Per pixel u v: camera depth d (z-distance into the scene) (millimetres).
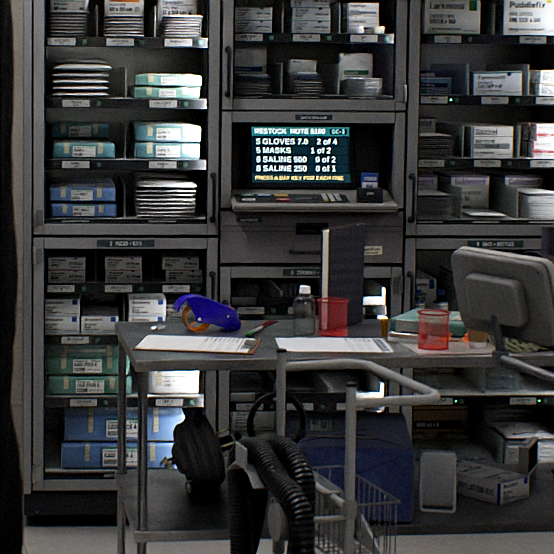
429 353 4090
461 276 3407
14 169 6125
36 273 5419
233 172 5701
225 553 5233
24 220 5402
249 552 3659
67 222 5417
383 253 5482
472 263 3362
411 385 3563
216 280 5456
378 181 5734
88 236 5451
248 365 4006
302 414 3847
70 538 5387
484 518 4155
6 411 1751
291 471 3471
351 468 3384
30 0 5343
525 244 5508
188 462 4343
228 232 5445
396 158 5457
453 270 3426
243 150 5697
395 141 5452
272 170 5574
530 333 3259
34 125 5378
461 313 3443
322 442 4141
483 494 4322
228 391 5490
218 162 5425
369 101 5437
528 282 3220
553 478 4570
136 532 4012
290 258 5464
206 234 5442
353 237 4534
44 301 5434
